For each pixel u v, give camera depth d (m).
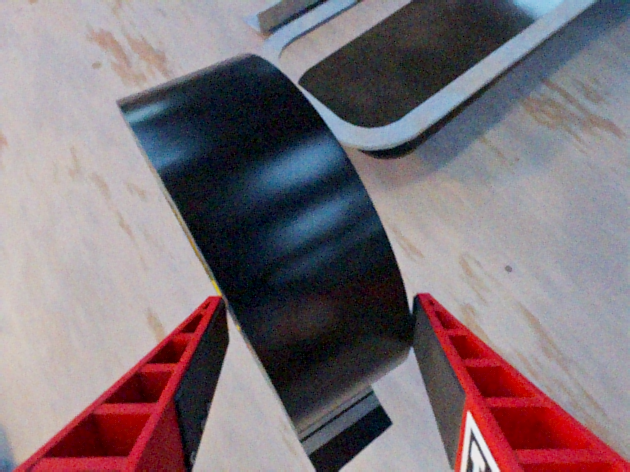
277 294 0.094
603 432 0.387
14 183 0.555
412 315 0.125
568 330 0.429
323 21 0.523
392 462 0.387
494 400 0.079
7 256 0.507
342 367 0.109
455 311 0.445
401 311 0.111
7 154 0.578
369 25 0.649
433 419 0.401
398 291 0.108
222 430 0.407
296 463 0.391
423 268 0.468
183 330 0.106
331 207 0.098
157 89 0.115
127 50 0.657
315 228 0.097
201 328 0.105
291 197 0.096
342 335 0.104
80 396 0.429
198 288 0.474
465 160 0.528
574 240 0.472
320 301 0.098
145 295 0.474
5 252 0.509
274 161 0.097
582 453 0.067
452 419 0.088
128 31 0.677
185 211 0.090
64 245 0.509
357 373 0.115
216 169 0.095
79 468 0.065
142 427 0.078
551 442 0.078
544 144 0.532
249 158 0.096
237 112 0.102
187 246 0.498
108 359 0.444
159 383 0.090
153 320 0.460
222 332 0.119
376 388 0.416
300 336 0.098
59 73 0.643
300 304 0.096
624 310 0.435
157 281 0.481
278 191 0.095
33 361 0.448
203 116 0.101
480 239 0.480
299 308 0.096
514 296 0.448
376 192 0.516
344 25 0.652
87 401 0.427
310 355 0.101
